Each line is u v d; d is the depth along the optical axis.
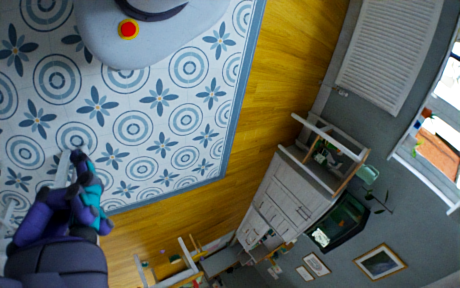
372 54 0.864
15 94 0.254
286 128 1.484
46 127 0.389
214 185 1.342
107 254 1.050
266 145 1.447
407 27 0.575
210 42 0.619
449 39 0.395
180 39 0.337
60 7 0.232
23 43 0.206
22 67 0.238
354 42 0.946
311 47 0.998
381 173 1.074
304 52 0.990
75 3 0.160
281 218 1.698
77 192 0.055
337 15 0.929
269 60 0.867
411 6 0.486
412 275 0.721
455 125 0.565
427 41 0.497
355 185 1.141
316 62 1.142
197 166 1.064
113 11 0.214
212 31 0.591
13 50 0.190
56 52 0.300
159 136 0.758
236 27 0.633
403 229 0.885
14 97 0.255
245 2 0.570
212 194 1.418
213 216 1.757
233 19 0.600
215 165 1.175
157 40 0.307
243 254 3.337
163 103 0.671
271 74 0.946
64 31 0.283
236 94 0.887
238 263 3.381
